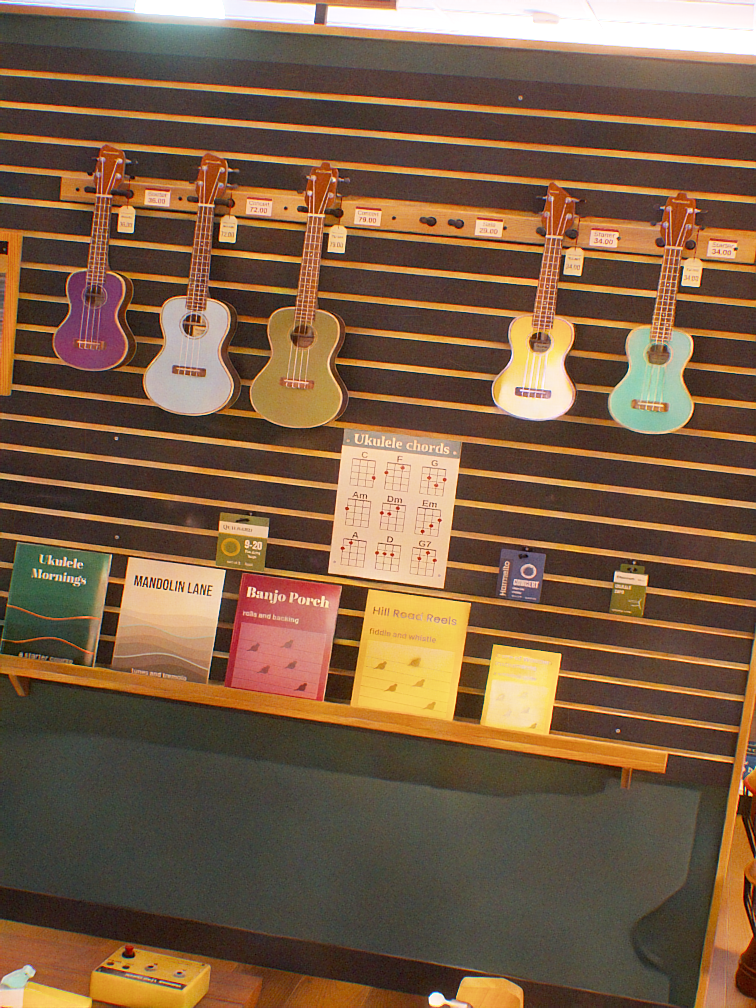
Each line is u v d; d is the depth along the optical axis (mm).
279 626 3792
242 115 3651
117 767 3990
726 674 3625
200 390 3659
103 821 4021
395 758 3837
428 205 3611
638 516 3610
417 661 3731
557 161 3524
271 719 3886
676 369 3441
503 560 3627
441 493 3690
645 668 3661
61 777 4025
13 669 3874
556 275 3465
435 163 3579
